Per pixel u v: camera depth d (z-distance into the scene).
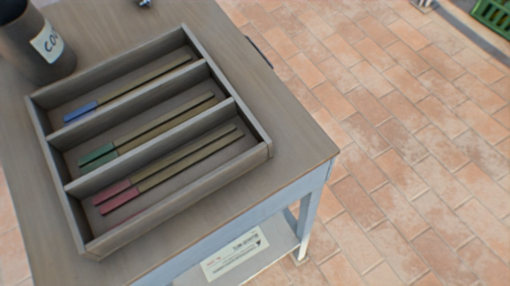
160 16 0.697
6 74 0.648
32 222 0.509
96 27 0.694
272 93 0.591
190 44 0.624
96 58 0.655
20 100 0.618
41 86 0.630
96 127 0.549
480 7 1.841
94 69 0.579
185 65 0.616
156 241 0.484
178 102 0.586
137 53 0.601
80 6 0.726
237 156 0.483
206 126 0.542
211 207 0.502
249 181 0.517
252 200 0.503
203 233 0.485
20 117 0.600
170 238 0.485
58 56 0.602
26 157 0.562
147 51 0.610
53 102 0.585
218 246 0.580
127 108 0.554
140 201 0.506
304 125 0.557
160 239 0.485
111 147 0.545
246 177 0.521
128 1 0.724
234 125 0.551
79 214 0.479
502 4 1.825
